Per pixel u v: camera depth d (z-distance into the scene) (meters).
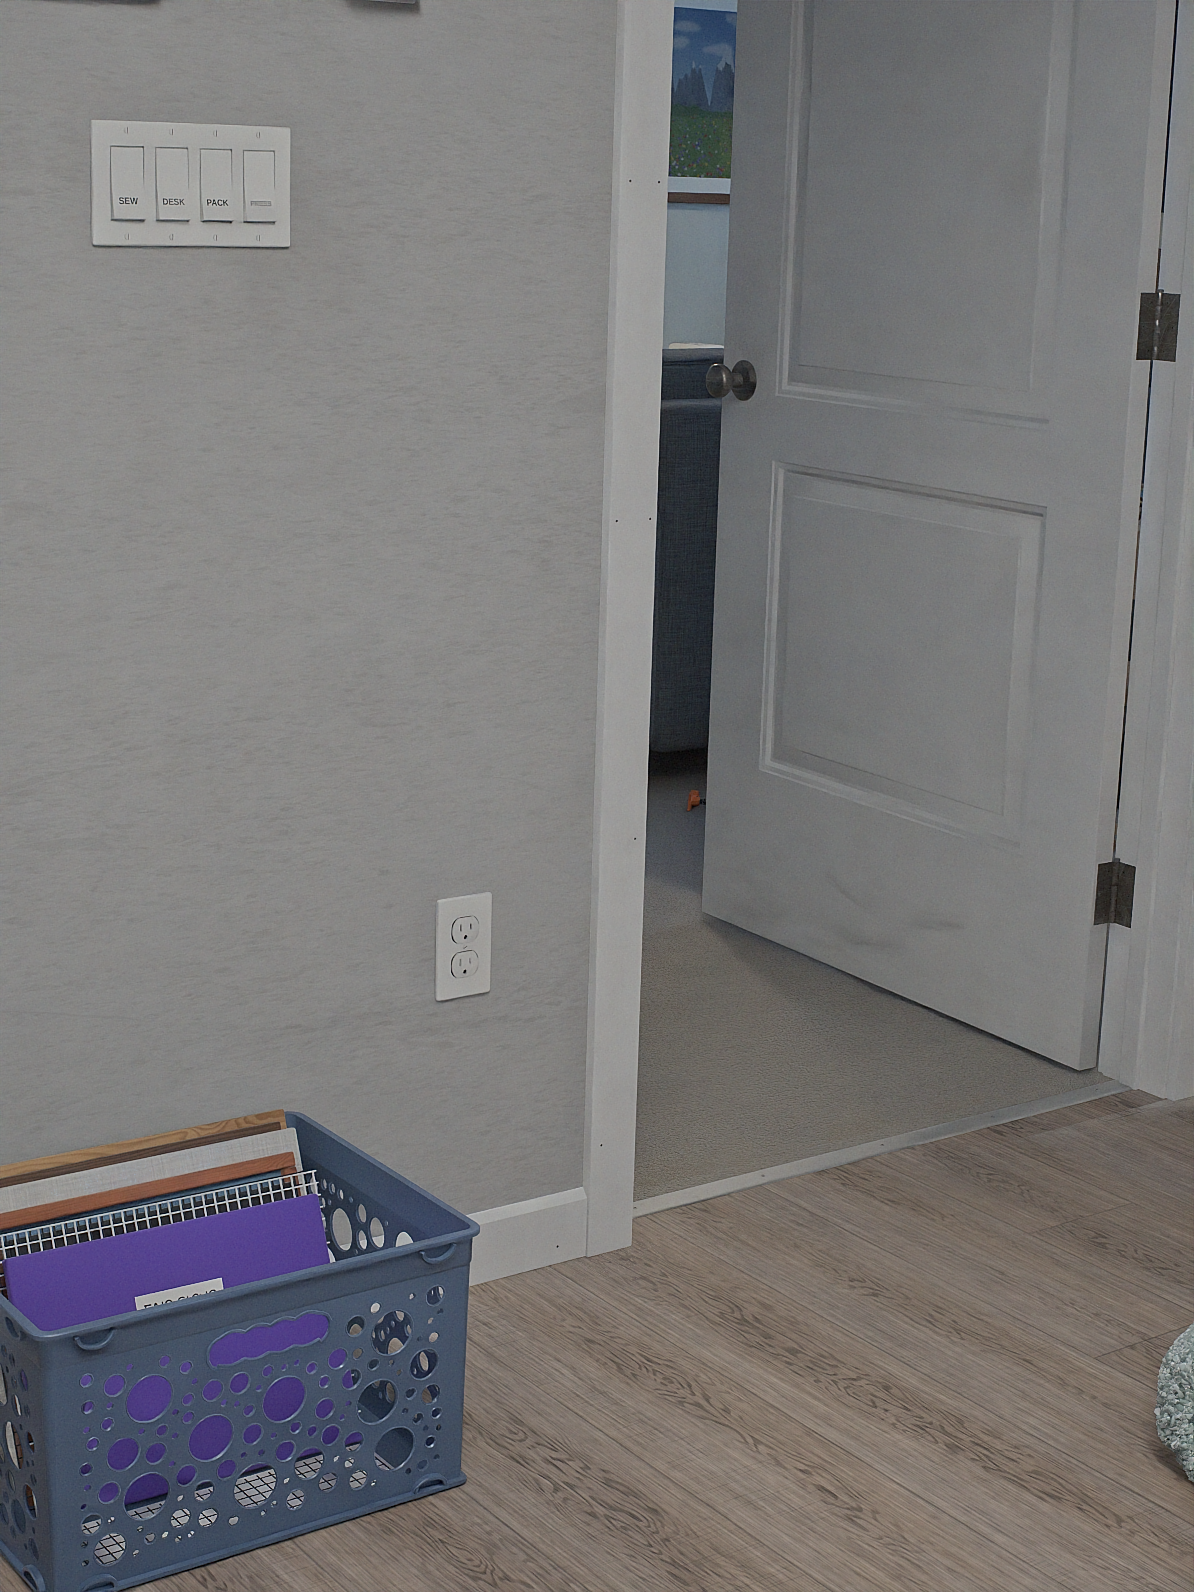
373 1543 2.288
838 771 3.965
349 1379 2.464
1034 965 3.620
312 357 2.492
